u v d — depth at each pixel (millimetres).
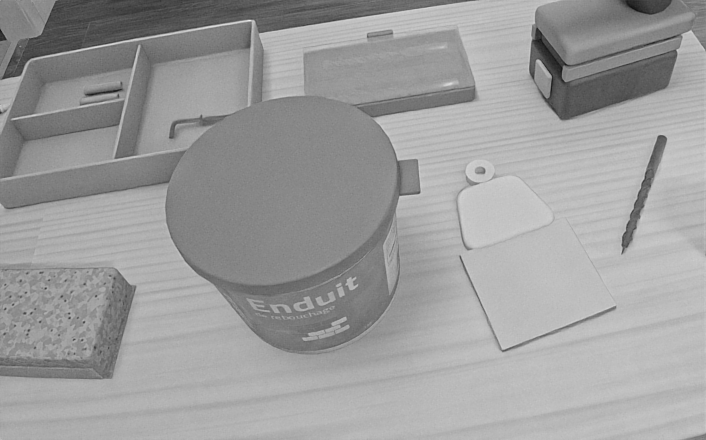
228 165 345
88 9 2043
